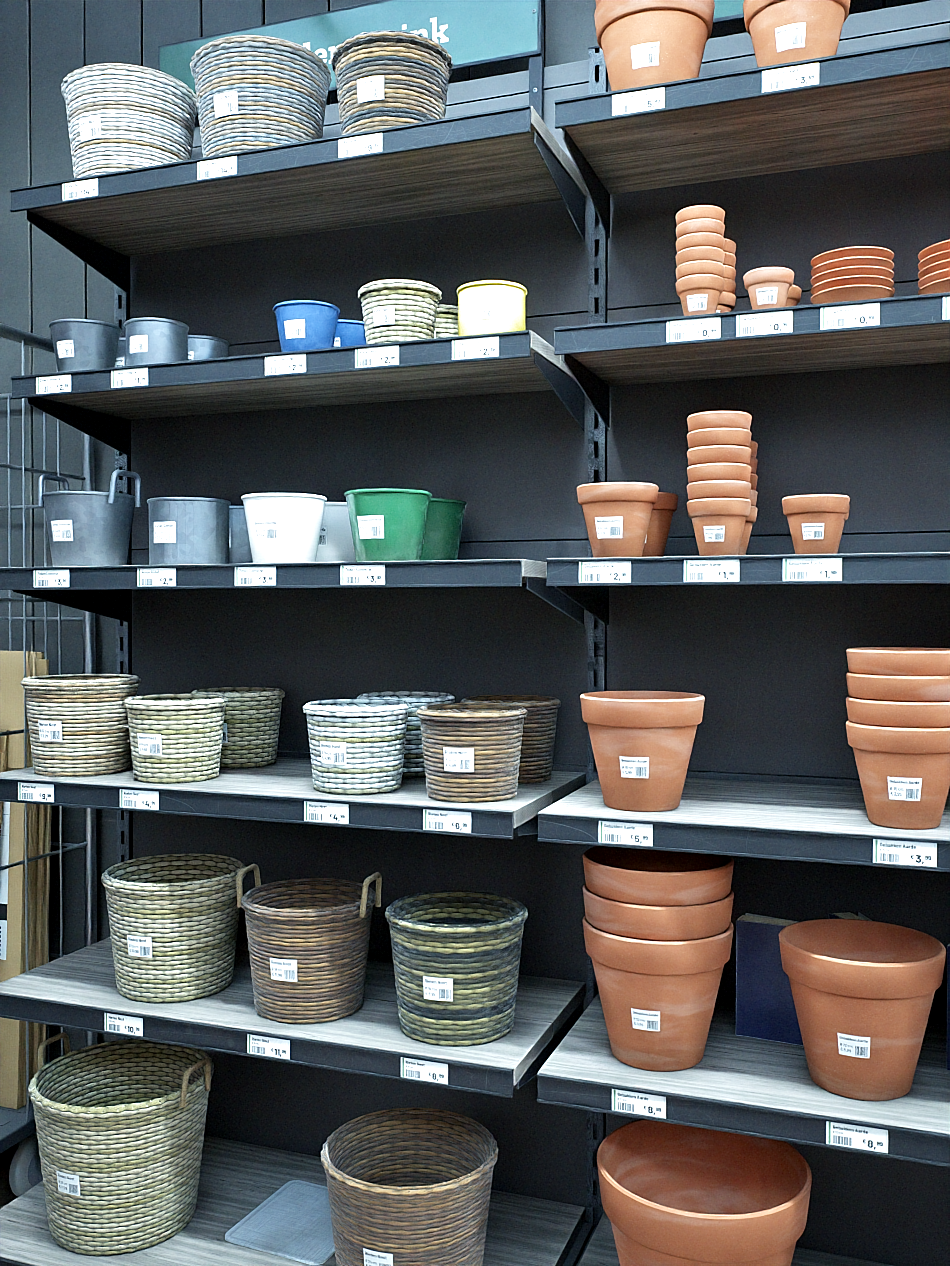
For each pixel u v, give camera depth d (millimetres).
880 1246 1839
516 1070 1624
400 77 1784
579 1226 1961
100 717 1935
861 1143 1448
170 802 1806
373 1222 1633
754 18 1610
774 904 1889
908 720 1440
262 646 2222
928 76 1521
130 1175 1837
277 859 2218
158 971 1873
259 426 2216
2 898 2292
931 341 1633
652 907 1559
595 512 1632
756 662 1893
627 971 1585
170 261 2282
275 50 1872
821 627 1856
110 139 1973
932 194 1788
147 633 2315
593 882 1624
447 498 2082
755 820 1534
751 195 1884
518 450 2032
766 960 1723
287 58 1883
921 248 1794
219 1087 2272
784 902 1884
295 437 2189
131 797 1831
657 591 1949
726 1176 1724
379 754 1746
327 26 2130
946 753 1452
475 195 1958
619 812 1595
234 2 2281
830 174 1840
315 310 1831
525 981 1994
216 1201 2016
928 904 1806
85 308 2424
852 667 1503
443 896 1879
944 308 1473
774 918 1753
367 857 2150
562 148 1995
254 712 2032
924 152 1773
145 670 2318
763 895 1895
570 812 1594
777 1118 1485
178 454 2282
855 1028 1489
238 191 1939
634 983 1583
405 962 1717
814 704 1862
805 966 1514
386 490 1741
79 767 1929
